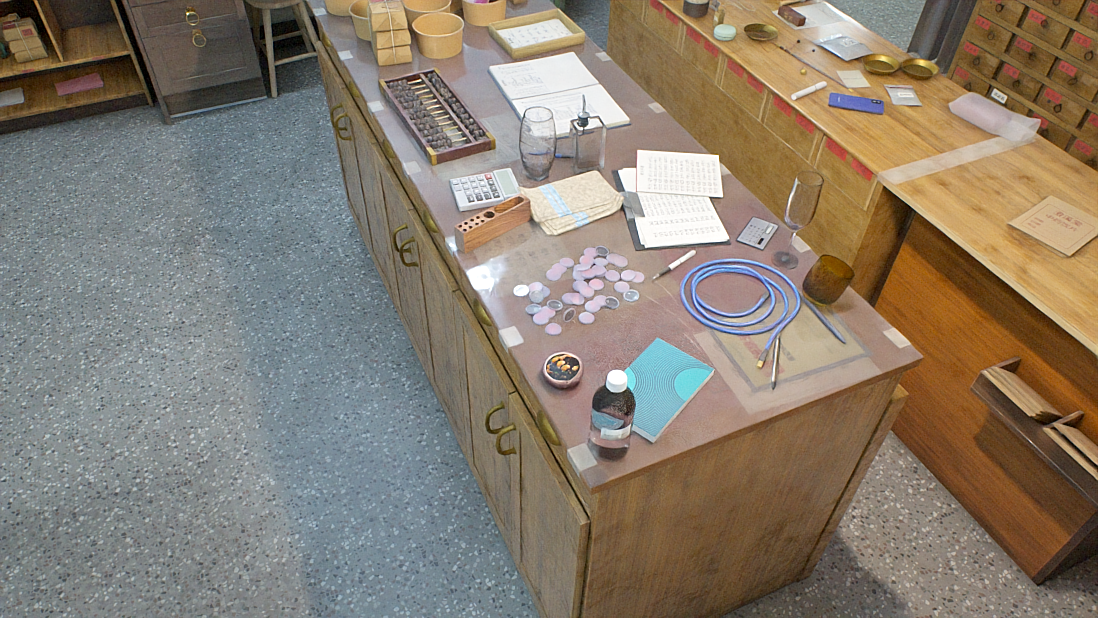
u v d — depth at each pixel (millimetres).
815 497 1871
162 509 2402
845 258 2372
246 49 3772
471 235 1723
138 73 3835
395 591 2228
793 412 1470
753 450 1556
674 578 1839
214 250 3223
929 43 4215
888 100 2396
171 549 2311
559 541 1690
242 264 3166
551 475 1578
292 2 3808
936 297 2281
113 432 2596
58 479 2472
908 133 2272
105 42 3803
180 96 3854
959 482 2411
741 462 1570
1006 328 2093
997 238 1952
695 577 1893
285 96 4049
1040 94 3049
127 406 2671
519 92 2193
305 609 2190
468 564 2286
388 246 2622
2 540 2327
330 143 3759
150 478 2477
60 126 3842
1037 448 1954
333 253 3216
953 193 2077
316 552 2308
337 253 3216
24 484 2458
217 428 2611
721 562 1899
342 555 2302
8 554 2296
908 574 2275
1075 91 2909
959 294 2202
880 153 2202
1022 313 2035
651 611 1923
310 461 2525
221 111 3946
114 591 2222
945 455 2432
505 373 1747
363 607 2195
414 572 2267
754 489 1687
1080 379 1939
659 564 1745
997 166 2163
